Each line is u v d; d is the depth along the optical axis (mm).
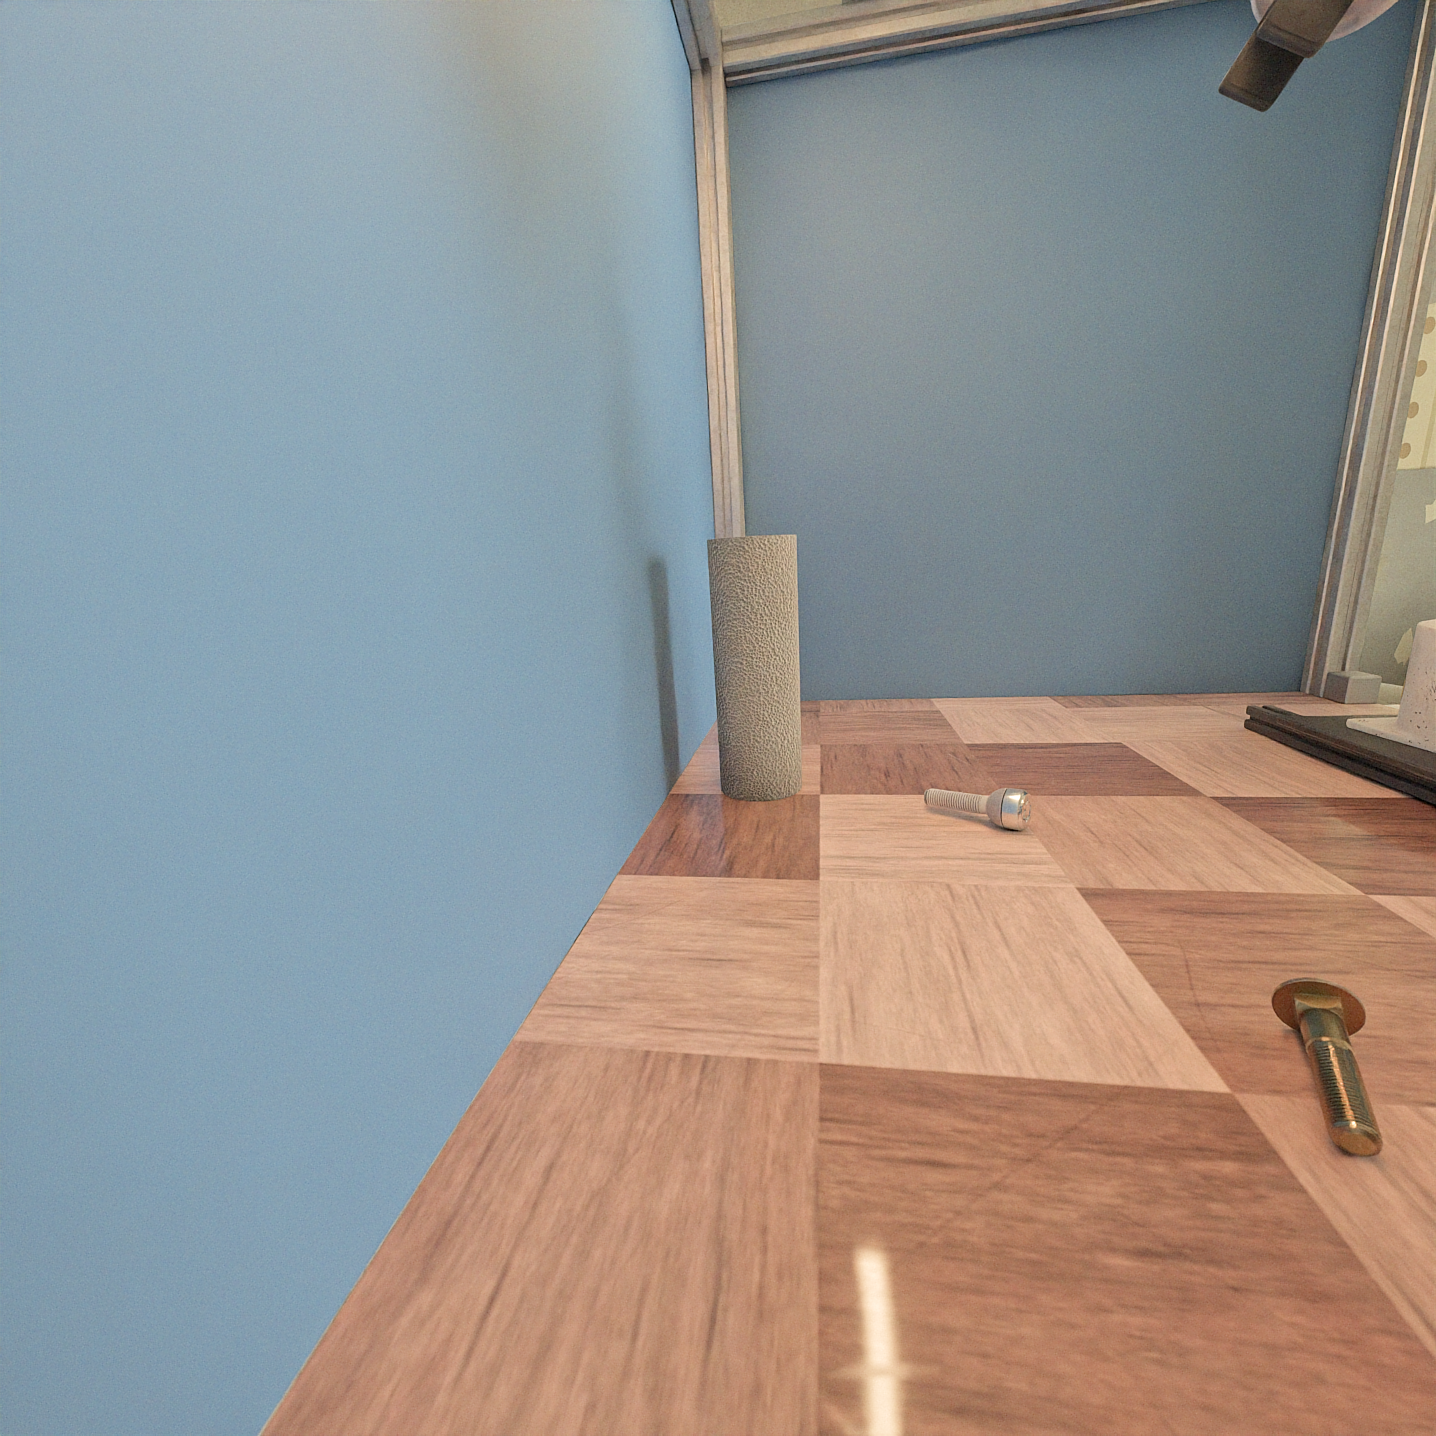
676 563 504
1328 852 333
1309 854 332
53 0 96
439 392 192
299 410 140
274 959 132
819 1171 176
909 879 329
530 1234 163
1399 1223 154
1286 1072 199
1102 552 660
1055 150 584
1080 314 612
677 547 508
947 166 600
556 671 274
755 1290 148
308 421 143
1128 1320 138
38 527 93
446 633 194
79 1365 97
